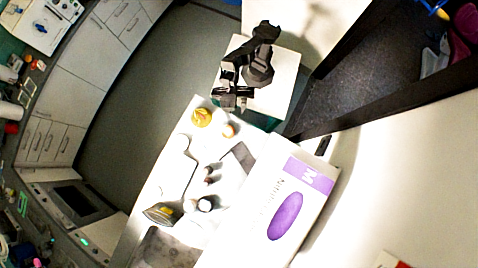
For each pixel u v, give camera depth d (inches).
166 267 41.69
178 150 38.52
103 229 50.29
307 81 78.00
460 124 6.70
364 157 15.87
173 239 42.86
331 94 77.23
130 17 63.36
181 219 36.70
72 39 45.36
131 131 75.82
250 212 16.97
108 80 71.26
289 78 47.07
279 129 75.46
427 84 10.16
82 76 57.04
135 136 75.53
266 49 36.43
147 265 41.14
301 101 76.78
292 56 47.88
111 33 59.45
